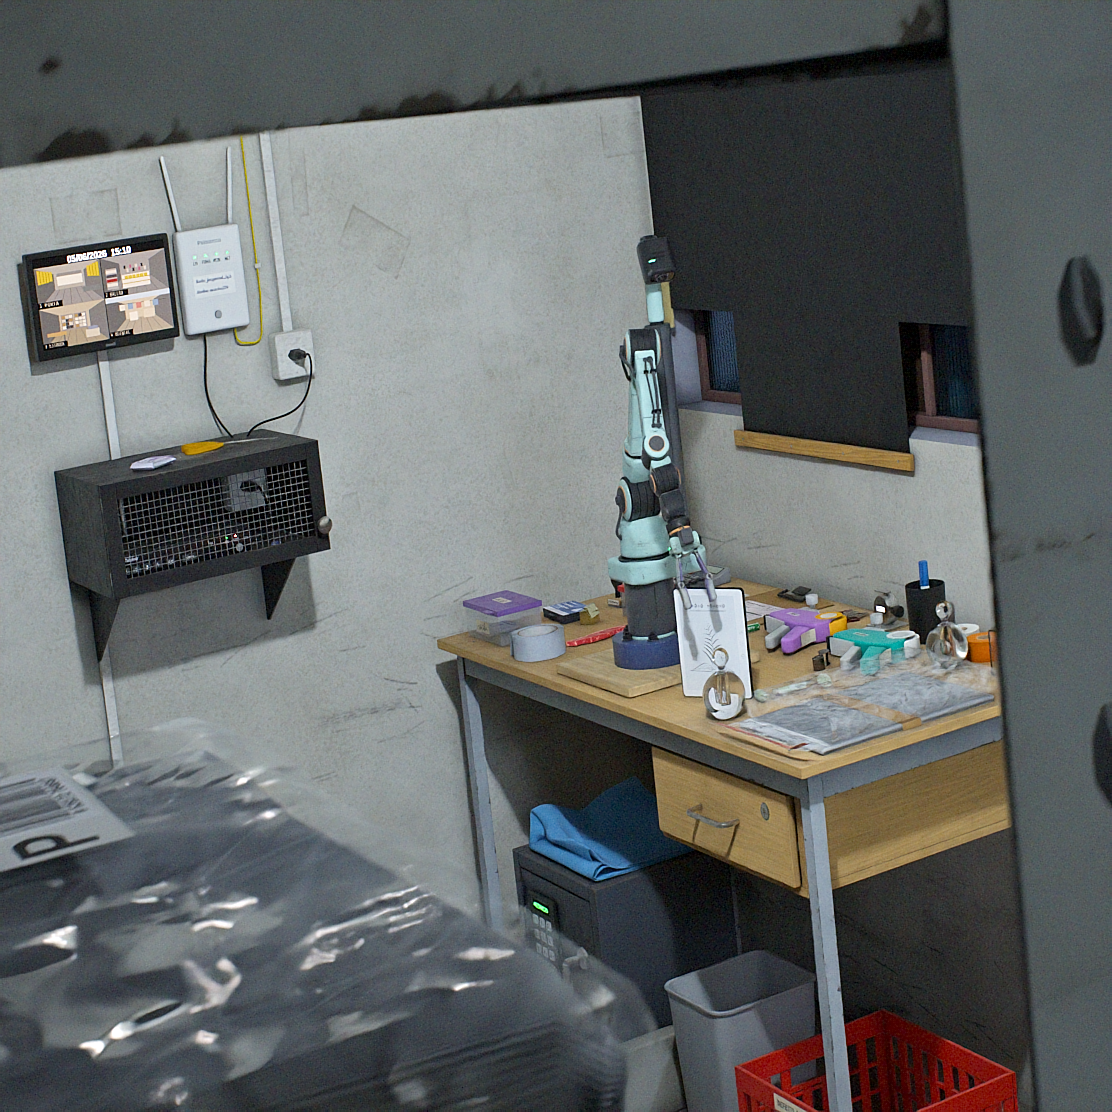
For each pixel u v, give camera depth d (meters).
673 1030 4.990
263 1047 0.338
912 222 4.692
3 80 0.230
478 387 5.367
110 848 0.440
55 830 0.450
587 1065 0.357
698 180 5.361
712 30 0.271
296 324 5.133
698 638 4.486
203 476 4.719
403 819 5.340
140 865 0.443
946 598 4.792
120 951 0.386
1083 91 0.297
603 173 5.497
